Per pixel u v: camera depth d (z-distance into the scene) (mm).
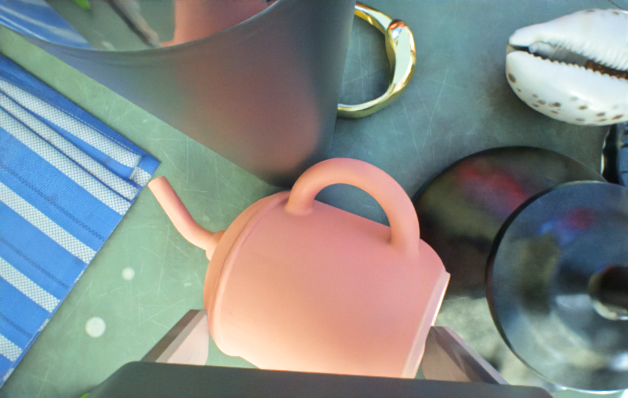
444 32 210
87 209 200
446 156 205
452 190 183
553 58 177
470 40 209
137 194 205
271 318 124
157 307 203
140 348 202
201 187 206
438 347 128
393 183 120
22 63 212
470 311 169
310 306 119
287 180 163
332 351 114
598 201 137
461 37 209
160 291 203
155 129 209
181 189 206
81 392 201
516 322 135
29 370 202
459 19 210
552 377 135
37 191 201
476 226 171
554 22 168
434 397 72
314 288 120
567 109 174
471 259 168
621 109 167
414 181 205
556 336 131
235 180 206
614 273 124
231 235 140
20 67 211
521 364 171
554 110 179
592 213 134
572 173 182
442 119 207
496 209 171
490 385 78
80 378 201
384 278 117
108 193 201
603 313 127
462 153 205
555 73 167
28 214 201
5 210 201
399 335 111
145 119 209
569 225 133
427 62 209
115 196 201
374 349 110
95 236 200
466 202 178
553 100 173
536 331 134
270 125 68
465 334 173
